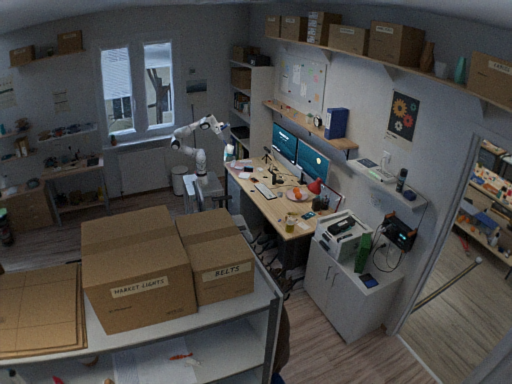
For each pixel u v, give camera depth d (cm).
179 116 434.1
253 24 399.8
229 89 441.2
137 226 92.8
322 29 241.2
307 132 339.2
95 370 104.4
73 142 379.3
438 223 200.2
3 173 338.1
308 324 281.0
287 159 360.2
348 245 249.1
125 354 114.2
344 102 273.4
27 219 357.3
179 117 434.8
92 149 397.1
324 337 267.6
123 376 104.7
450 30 157.1
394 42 174.5
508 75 110.9
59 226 383.4
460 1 89.2
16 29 270.4
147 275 77.0
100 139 396.4
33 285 87.1
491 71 119.3
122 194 449.5
